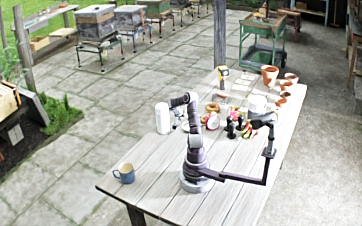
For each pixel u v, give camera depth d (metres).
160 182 1.474
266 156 1.152
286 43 5.492
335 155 2.726
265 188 1.410
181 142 1.745
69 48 5.728
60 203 2.302
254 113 1.840
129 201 1.365
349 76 3.831
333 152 2.768
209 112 1.990
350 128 3.095
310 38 5.836
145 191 1.422
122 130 3.218
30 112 3.352
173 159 1.623
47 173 2.617
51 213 2.195
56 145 2.997
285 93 2.063
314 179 2.478
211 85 2.331
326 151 2.790
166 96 3.818
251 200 1.351
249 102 1.838
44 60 5.275
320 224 2.045
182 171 1.472
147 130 3.208
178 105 1.435
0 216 2.072
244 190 1.409
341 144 2.865
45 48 5.947
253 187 1.422
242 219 1.258
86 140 3.080
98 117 3.453
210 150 1.676
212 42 5.510
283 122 1.881
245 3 8.152
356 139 2.915
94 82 4.262
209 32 6.049
